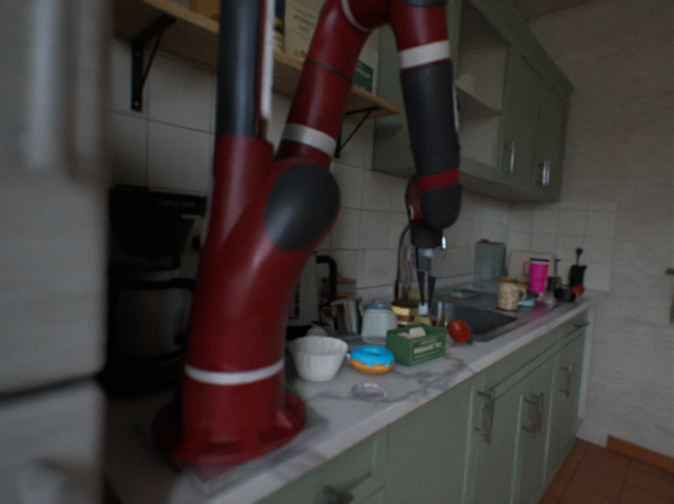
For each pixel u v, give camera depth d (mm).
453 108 665
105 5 276
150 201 614
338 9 687
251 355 485
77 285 277
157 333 667
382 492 703
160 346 672
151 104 879
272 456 485
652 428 2083
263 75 406
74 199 271
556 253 2397
